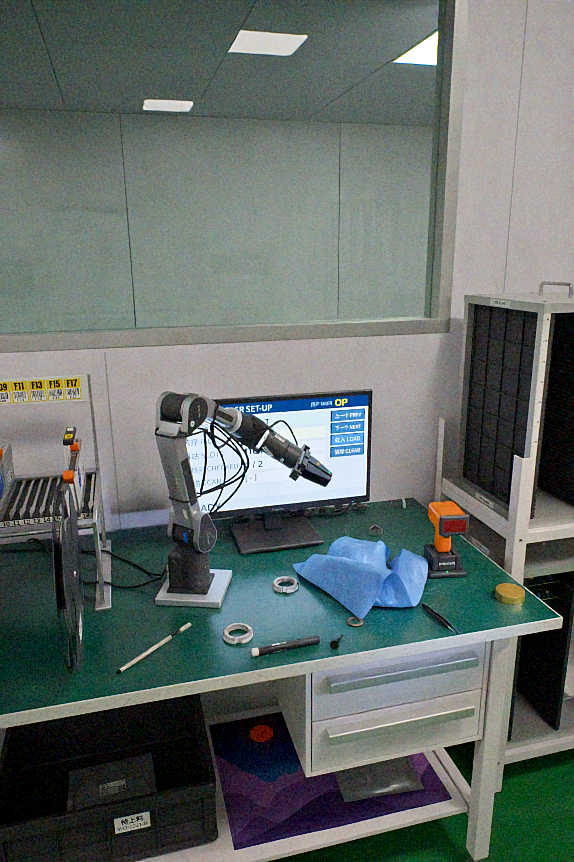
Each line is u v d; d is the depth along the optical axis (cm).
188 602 136.3
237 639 123.6
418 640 124.1
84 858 138.3
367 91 276.3
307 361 178.0
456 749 196.1
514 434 164.4
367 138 347.6
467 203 177.9
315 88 271.2
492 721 143.5
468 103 170.6
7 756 151.0
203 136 326.1
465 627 128.2
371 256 365.7
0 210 311.4
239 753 171.6
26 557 159.8
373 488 194.2
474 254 182.5
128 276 334.6
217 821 151.2
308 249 355.3
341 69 242.8
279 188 342.6
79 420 166.2
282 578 146.3
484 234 181.7
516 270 187.3
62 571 104.0
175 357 168.3
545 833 167.6
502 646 138.4
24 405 161.7
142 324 342.9
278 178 341.1
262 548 160.4
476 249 182.2
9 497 143.3
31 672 115.8
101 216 323.7
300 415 159.2
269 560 156.9
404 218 364.8
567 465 169.9
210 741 176.0
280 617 132.4
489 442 176.1
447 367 189.8
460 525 141.5
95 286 331.7
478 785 149.0
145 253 333.8
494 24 166.8
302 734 134.4
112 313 337.4
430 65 237.9
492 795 149.8
